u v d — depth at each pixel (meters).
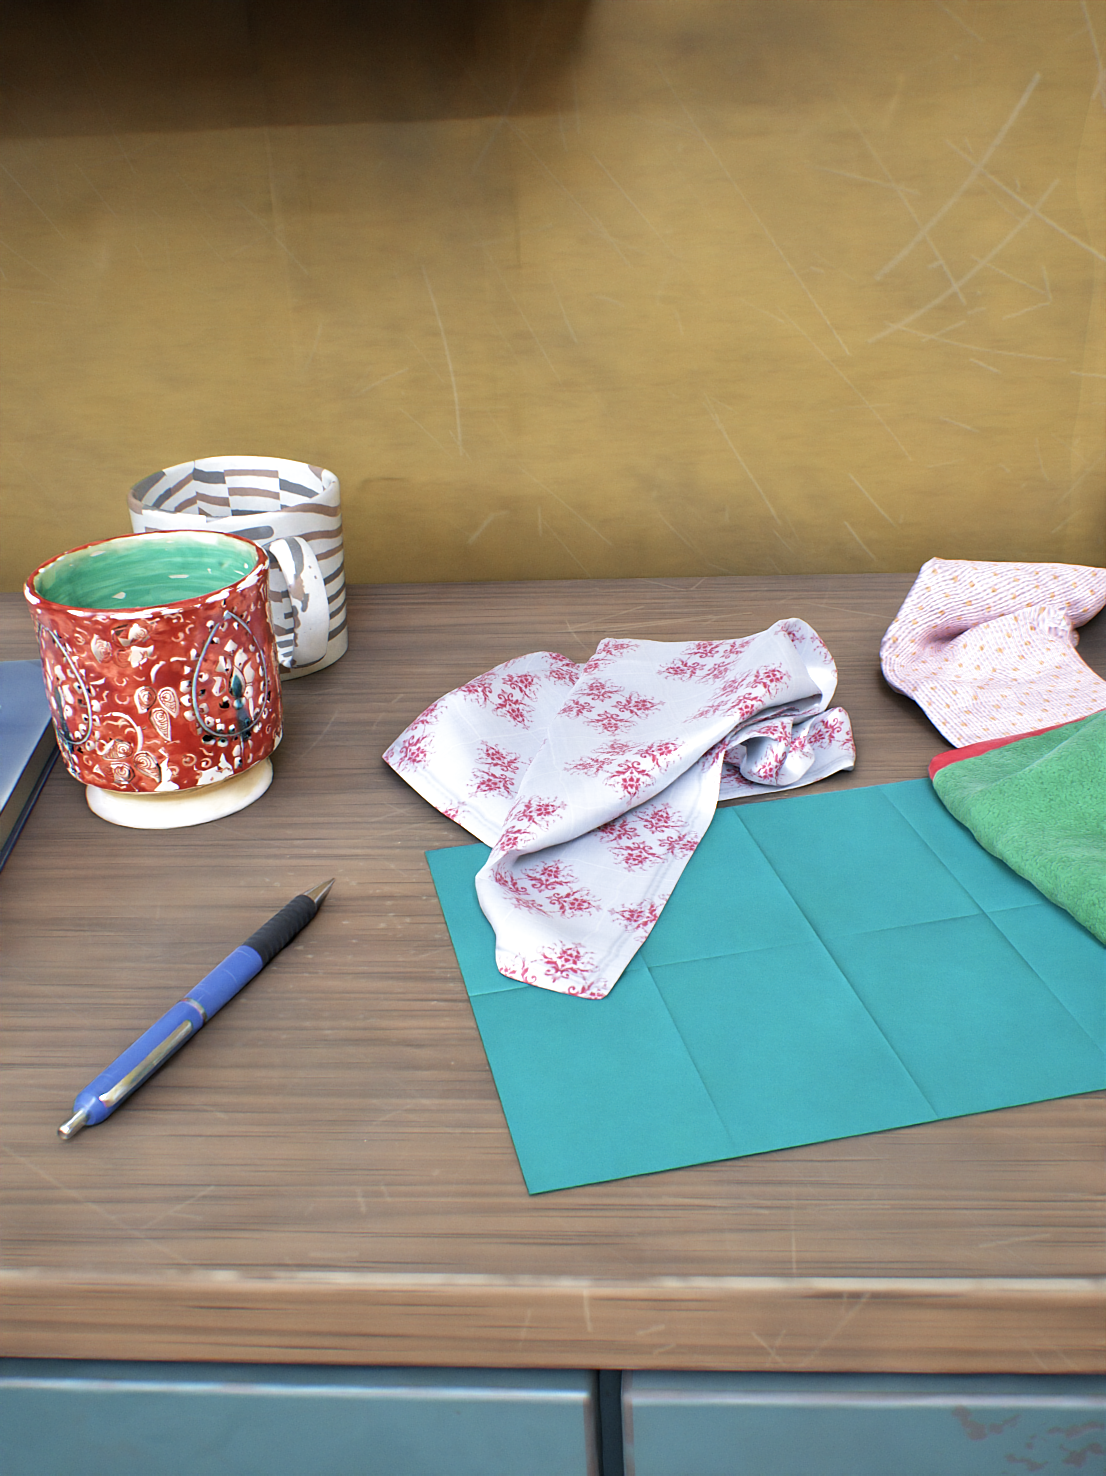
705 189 0.759
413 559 0.842
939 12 0.722
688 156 0.753
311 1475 0.439
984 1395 0.415
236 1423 0.433
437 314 0.790
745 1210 0.431
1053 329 0.774
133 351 0.807
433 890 0.579
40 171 0.774
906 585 0.809
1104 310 0.769
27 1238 0.434
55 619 0.591
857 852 0.587
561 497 0.823
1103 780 0.578
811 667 0.688
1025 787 0.581
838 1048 0.488
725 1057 0.487
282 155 0.765
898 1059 0.482
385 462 0.822
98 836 0.625
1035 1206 0.427
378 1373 0.431
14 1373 0.436
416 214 0.772
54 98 0.760
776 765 0.620
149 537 0.655
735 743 0.622
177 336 0.803
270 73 0.750
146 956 0.551
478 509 0.829
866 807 0.615
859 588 0.809
